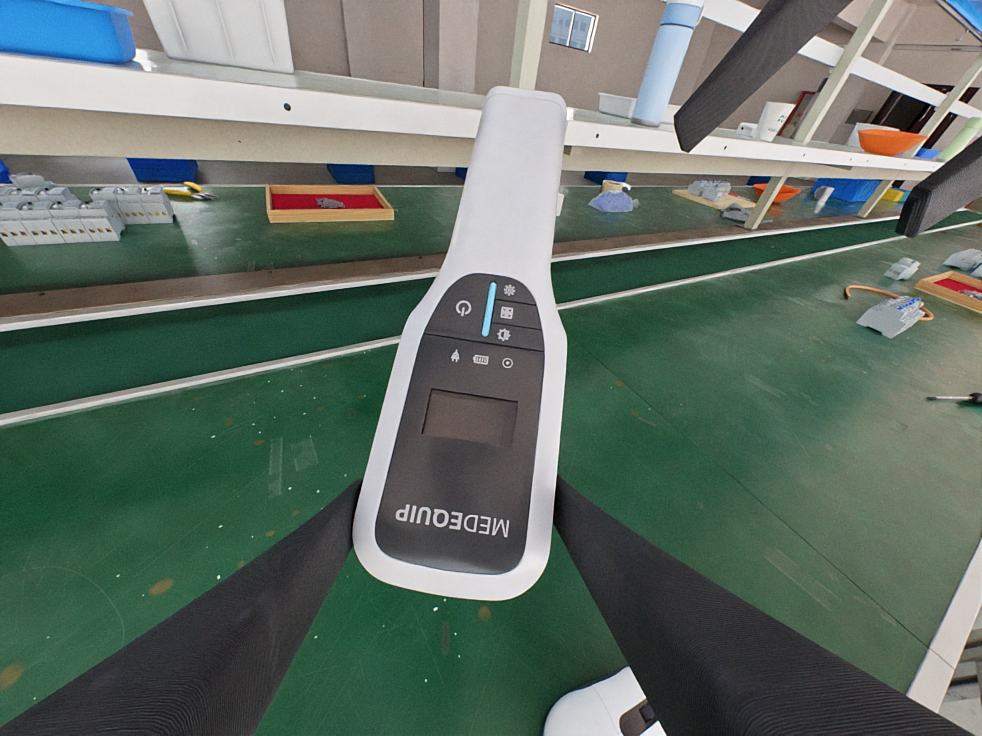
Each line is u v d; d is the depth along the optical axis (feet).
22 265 2.122
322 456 1.392
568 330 2.358
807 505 1.512
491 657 0.978
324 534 0.289
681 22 2.196
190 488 1.229
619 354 2.216
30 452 1.253
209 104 1.200
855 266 4.413
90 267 2.200
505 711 0.898
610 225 4.407
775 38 0.380
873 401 2.179
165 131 1.638
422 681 0.922
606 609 0.263
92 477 1.214
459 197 4.499
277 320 2.030
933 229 7.224
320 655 0.935
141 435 1.360
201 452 1.338
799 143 3.981
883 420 2.044
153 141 1.639
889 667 1.084
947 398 2.280
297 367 1.756
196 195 3.372
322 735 0.827
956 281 4.405
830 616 1.177
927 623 1.200
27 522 1.085
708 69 38.623
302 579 0.246
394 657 0.951
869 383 2.334
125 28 1.288
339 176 12.625
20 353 1.596
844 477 1.663
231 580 0.220
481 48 27.809
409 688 0.908
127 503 1.164
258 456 1.356
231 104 1.225
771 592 1.212
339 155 2.031
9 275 2.030
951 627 1.195
